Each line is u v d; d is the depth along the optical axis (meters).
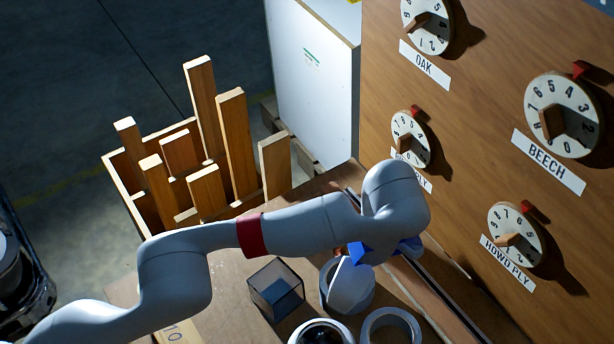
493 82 0.826
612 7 0.610
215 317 1.106
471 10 0.798
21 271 2.009
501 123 0.852
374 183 0.731
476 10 0.790
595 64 0.662
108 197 2.478
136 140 1.556
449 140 0.991
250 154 1.559
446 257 1.181
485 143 0.907
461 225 1.086
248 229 0.730
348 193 1.284
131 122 1.514
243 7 3.417
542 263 0.921
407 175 0.727
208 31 3.265
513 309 1.061
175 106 2.856
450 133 0.979
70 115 2.831
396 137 1.126
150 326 0.739
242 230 0.731
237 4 3.440
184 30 3.279
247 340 1.073
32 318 2.045
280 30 2.108
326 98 2.028
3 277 1.910
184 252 0.731
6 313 1.987
